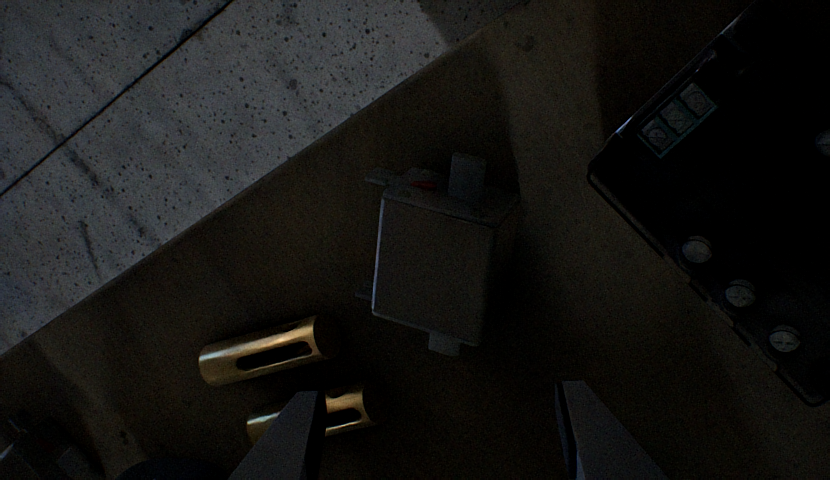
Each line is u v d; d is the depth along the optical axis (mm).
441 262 363
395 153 387
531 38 349
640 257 364
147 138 1660
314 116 1518
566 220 370
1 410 543
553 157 362
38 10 1647
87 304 486
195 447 495
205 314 458
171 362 479
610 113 348
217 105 1580
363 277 416
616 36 337
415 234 363
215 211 434
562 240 374
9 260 1904
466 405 420
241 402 470
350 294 422
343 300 424
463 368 413
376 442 447
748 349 361
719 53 304
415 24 1397
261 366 433
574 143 357
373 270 412
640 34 334
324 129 1520
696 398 377
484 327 371
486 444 424
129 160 1694
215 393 475
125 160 1697
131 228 1751
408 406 432
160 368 483
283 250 427
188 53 1564
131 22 1584
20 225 1856
